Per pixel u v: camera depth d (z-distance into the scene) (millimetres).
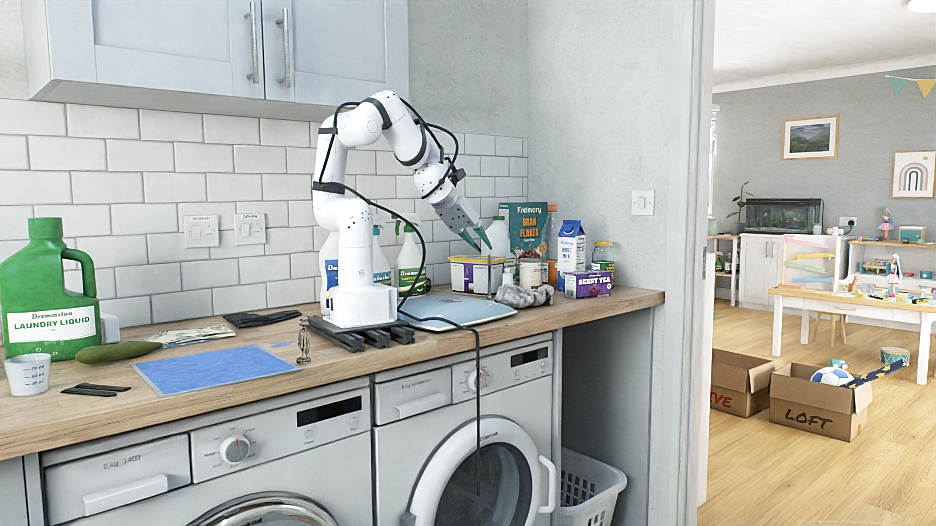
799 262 4498
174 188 1558
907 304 3861
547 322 1623
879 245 5734
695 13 1863
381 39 1562
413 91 2034
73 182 1412
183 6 1246
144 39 1203
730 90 6692
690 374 2012
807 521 2289
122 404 970
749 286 6288
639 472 2117
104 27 1157
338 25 1479
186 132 1567
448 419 1493
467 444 1479
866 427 3183
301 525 1194
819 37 4706
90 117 1425
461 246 2220
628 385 2124
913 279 5249
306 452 1242
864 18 4186
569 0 2212
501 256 2103
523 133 2399
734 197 6755
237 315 1614
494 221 2137
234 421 1136
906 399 3599
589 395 2256
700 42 1891
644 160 2033
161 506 1063
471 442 1487
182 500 1086
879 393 3707
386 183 1984
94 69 1145
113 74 1166
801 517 2318
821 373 3159
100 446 991
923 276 5250
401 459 1406
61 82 1137
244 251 1691
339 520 1307
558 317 1652
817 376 3165
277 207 1745
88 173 1431
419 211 2081
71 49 1118
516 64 2344
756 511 2363
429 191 1527
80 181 1421
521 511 1662
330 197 1438
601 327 2191
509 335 1529
